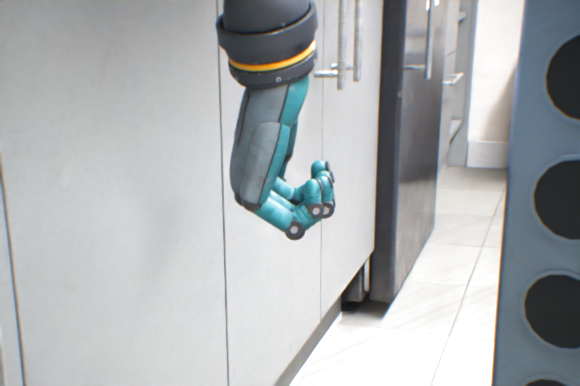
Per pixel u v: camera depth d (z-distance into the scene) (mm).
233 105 958
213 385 978
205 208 909
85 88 666
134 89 739
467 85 3097
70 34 641
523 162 586
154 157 786
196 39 850
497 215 2570
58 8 624
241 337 1053
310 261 1318
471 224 2487
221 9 903
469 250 2261
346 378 1565
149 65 762
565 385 607
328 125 1344
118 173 725
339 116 1402
